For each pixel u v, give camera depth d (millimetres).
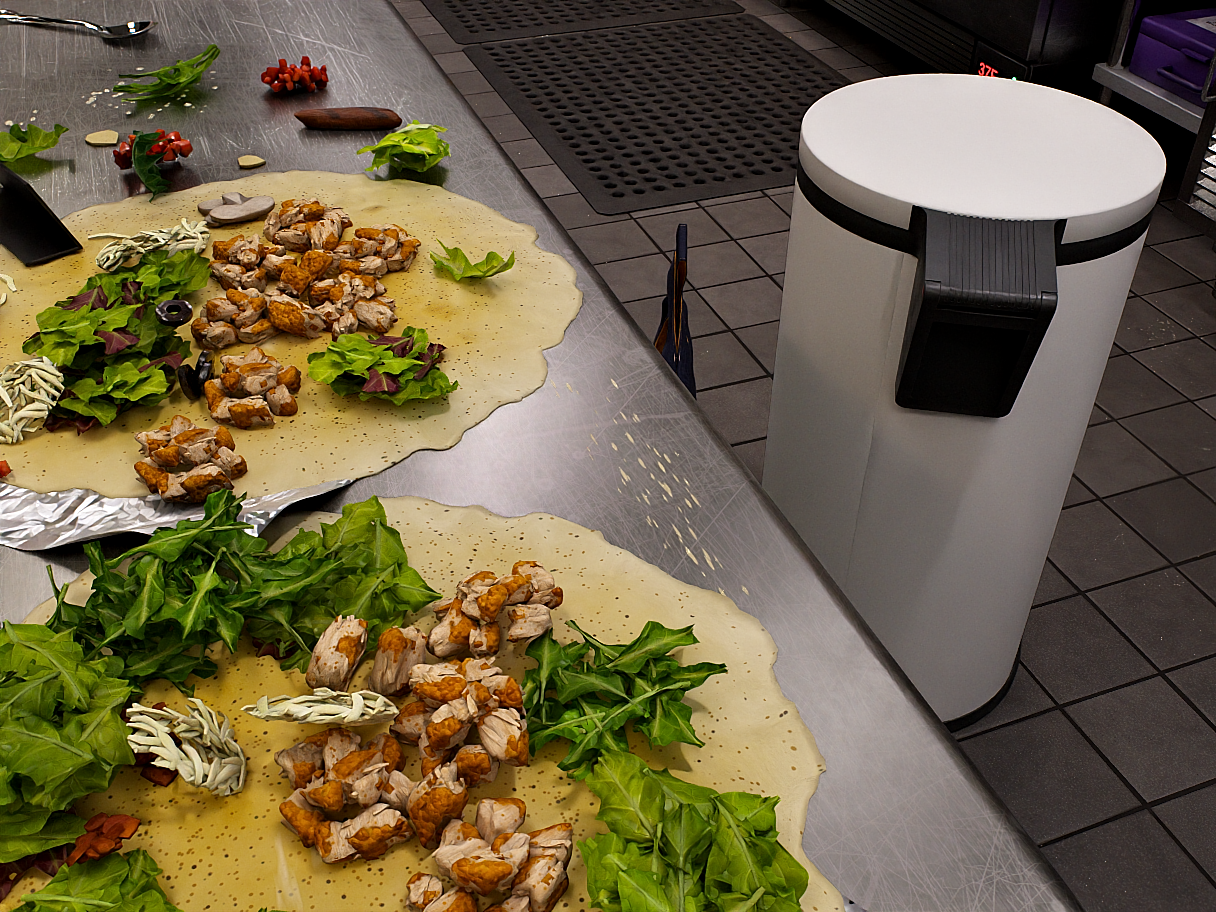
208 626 395
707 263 2393
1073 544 1744
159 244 611
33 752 346
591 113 2959
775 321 2226
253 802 370
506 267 606
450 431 525
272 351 571
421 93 836
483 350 574
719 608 441
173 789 374
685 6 3626
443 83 852
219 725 393
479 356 571
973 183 1071
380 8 981
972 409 1142
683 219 2543
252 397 520
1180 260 2428
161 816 365
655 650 405
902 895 351
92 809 367
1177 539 1757
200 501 482
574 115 2947
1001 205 1048
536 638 413
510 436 524
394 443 517
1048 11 2576
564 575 452
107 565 416
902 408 1182
